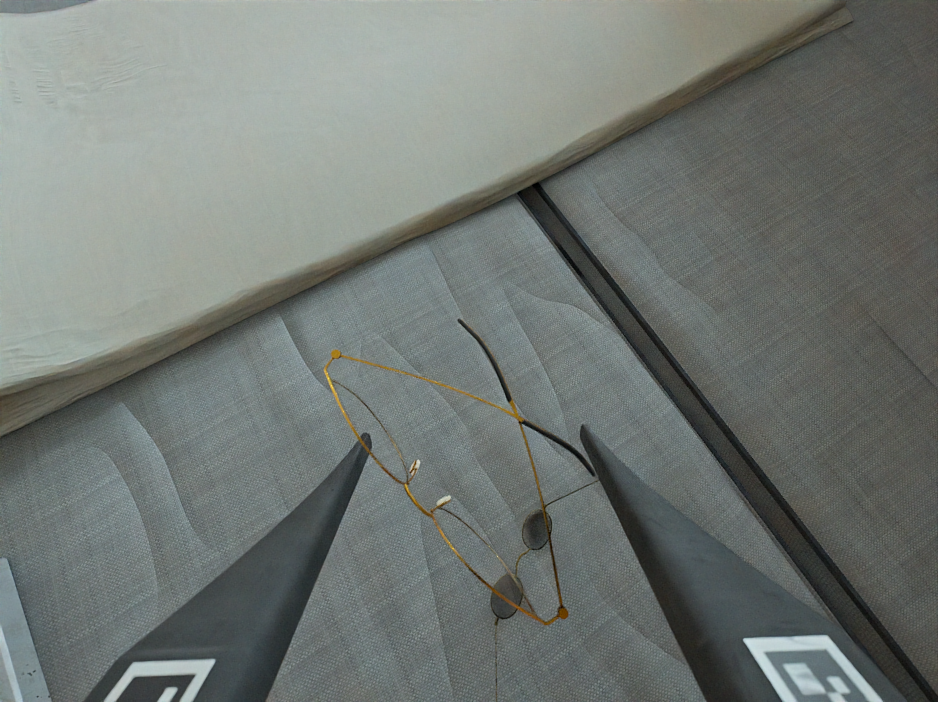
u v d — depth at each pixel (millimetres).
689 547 92
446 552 224
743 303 280
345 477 127
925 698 222
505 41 319
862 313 276
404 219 280
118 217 251
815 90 344
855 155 322
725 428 260
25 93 313
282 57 341
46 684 200
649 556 95
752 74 347
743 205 305
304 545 99
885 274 287
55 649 205
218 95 320
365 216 273
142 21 354
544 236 307
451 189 289
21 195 257
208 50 343
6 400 239
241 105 305
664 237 298
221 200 259
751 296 281
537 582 220
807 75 349
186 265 248
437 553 224
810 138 327
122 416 244
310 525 105
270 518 227
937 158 324
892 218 302
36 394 241
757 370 267
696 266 290
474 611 215
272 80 326
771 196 308
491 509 232
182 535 224
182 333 245
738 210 304
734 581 83
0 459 235
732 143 324
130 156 282
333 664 206
